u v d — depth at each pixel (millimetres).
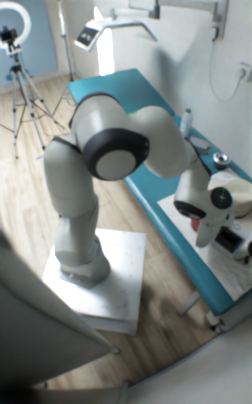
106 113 392
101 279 881
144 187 1162
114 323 1190
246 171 1286
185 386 523
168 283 1475
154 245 1666
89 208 557
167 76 1626
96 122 382
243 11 829
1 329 213
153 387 764
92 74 3158
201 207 658
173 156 472
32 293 174
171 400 454
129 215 1847
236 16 878
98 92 453
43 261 1608
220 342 955
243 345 590
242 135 1210
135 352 1199
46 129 2713
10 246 133
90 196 532
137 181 1190
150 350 1203
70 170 439
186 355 1167
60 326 295
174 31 1323
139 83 1743
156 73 1738
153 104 1640
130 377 1105
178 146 465
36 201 1978
